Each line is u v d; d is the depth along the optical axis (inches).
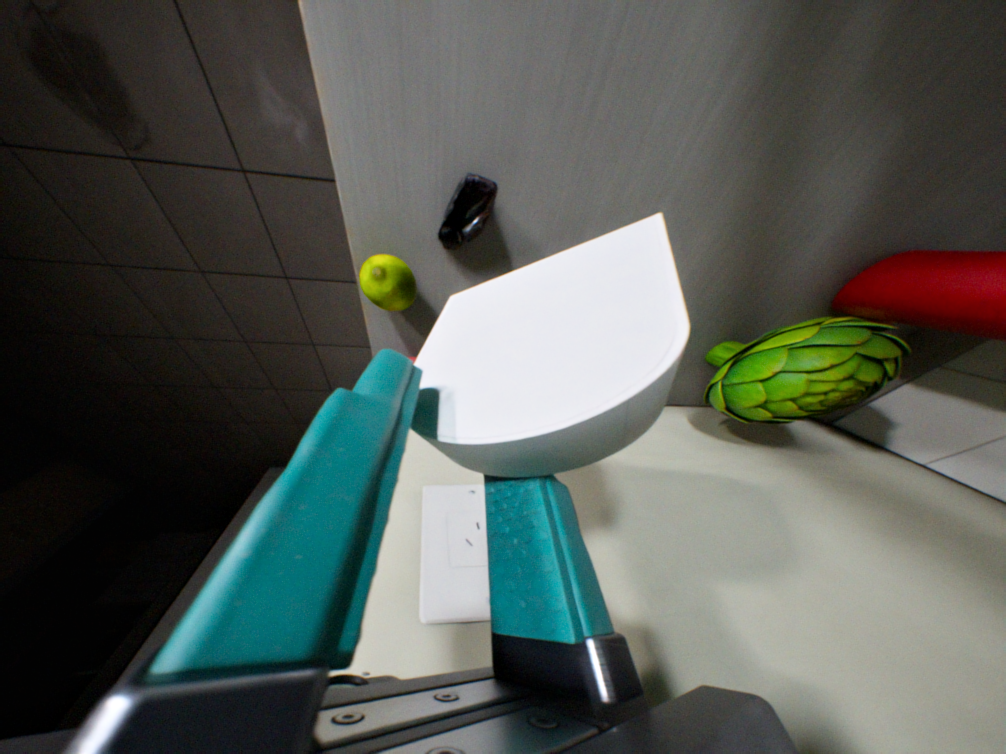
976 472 9.98
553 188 6.89
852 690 4.92
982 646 5.69
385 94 5.57
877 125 6.30
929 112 6.18
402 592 5.74
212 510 85.09
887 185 7.21
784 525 8.04
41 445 51.11
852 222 7.85
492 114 5.86
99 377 42.66
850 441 12.52
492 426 2.10
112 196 26.02
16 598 87.81
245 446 59.19
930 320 7.89
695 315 9.98
